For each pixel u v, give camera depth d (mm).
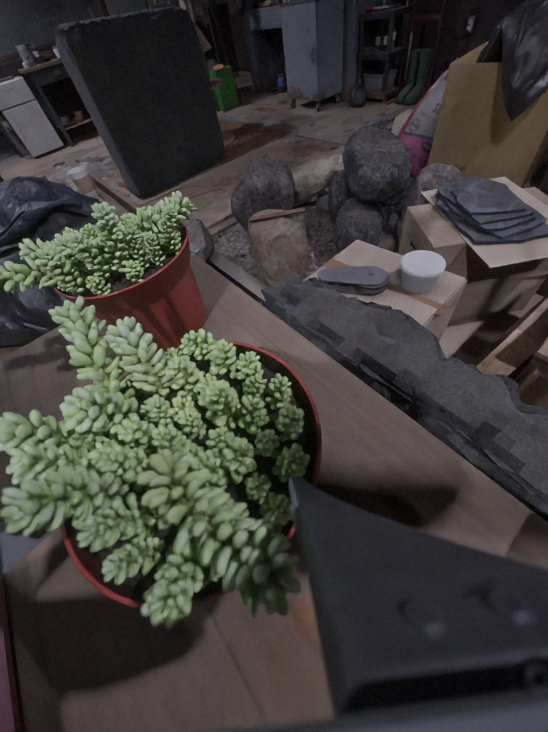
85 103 2362
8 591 188
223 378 157
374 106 3345
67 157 4131
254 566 76
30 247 228
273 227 1495
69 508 89
